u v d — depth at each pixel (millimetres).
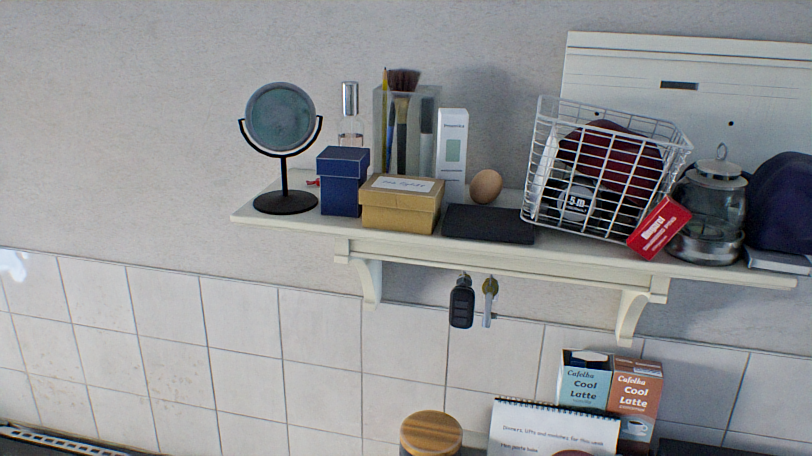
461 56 863
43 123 1075
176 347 1199
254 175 1016
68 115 1056
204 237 1089
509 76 859
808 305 884
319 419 1184
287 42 914
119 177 1081
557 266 764
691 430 1002
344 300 1062
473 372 1058
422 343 1059
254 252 1076
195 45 950
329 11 882
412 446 975
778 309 897
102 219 1127
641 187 696
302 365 1141
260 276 1093
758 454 949
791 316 897
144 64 983
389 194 746
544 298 980
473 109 888
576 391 951
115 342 1233
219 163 1022
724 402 968
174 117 1008
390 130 876
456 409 1098
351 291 1060
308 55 914
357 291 1057
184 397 1248
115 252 1151
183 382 1232
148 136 1034
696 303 923
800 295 881
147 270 1140
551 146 700
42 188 1133
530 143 888
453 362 1059
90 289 1193
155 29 955
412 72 830
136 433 1327
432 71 881
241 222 807
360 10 871
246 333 1142
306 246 1046
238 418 1234
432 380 1085
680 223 676
